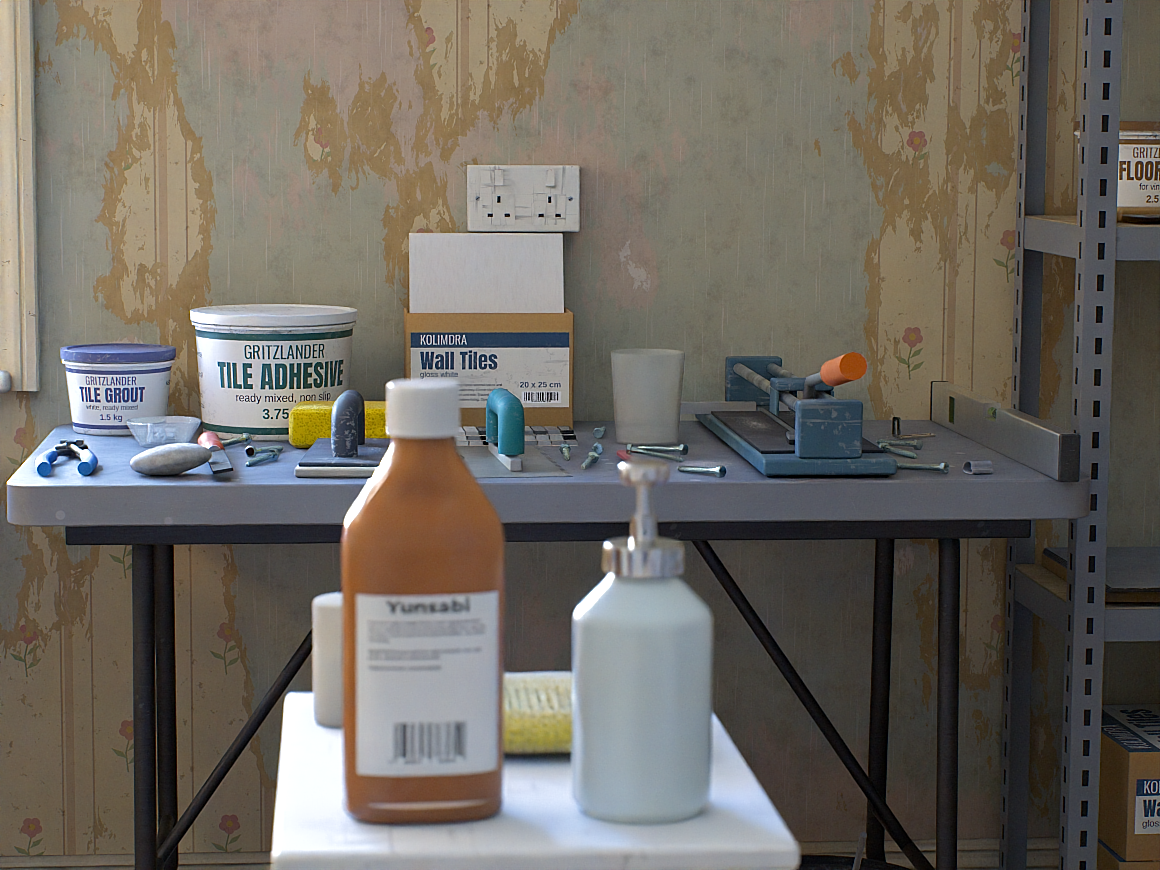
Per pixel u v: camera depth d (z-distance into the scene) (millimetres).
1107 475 3291
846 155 3584
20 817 3591
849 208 3593
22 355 3499
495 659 1398
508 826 1397
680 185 3569
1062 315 3637
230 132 3507
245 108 3505
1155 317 3649
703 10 3544
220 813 3615
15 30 3448
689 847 1362
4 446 3530
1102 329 3268
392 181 3534
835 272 3602
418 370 3418
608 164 3557
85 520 2919
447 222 3547
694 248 3581
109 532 2982
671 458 3139
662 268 3580
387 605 1378
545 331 3427
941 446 3310
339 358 3351
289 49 3501
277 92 3506
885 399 3629
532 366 3431
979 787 3707
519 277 3497
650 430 3458
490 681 1397
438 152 3535
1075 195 3619
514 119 3539
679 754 1399
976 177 3604
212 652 3587
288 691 3603
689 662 1397
